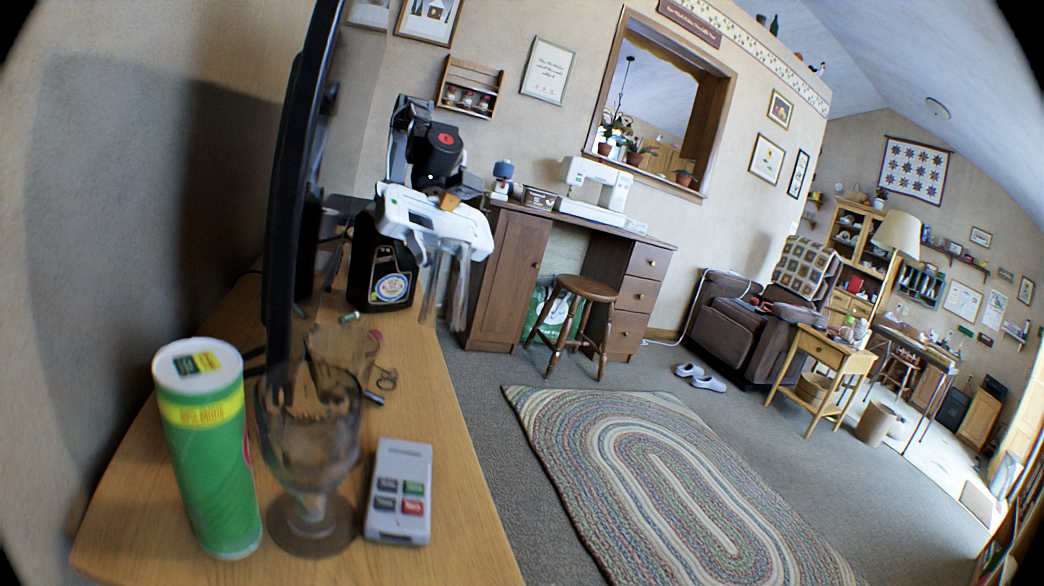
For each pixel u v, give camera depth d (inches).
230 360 9.44
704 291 109.76
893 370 142.04
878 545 43.79
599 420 66.49
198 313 25.74
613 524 44.21
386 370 23.92
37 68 4.28
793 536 45.61
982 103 59.33
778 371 91.75
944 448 88.30
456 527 14.71
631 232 83.56
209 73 18.81
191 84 16.95
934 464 75.31
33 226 6.81
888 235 76.56
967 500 55.55
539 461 53.29
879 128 158.54
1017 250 83.21
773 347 87.90
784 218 118.77
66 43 5.36
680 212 103.86
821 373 128.71
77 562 5.93
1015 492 49.27
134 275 15.43
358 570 11.55
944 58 62.05
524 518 42.80
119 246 13.53
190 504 8.87
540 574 35.78
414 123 27.68
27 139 5.25
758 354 90.18
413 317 32.68
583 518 43.93
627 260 82.54
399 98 32.51
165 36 12.19
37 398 7.38
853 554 42.15
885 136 154.65
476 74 75.12
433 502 15.63
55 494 7.48
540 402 67.38
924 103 106.04
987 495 58.16
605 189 83.95
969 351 109.80
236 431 9.23
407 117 30.73
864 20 87.07
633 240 81.12
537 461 53.19
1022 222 78.42
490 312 76.10
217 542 9.49
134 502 9.63
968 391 107.29
